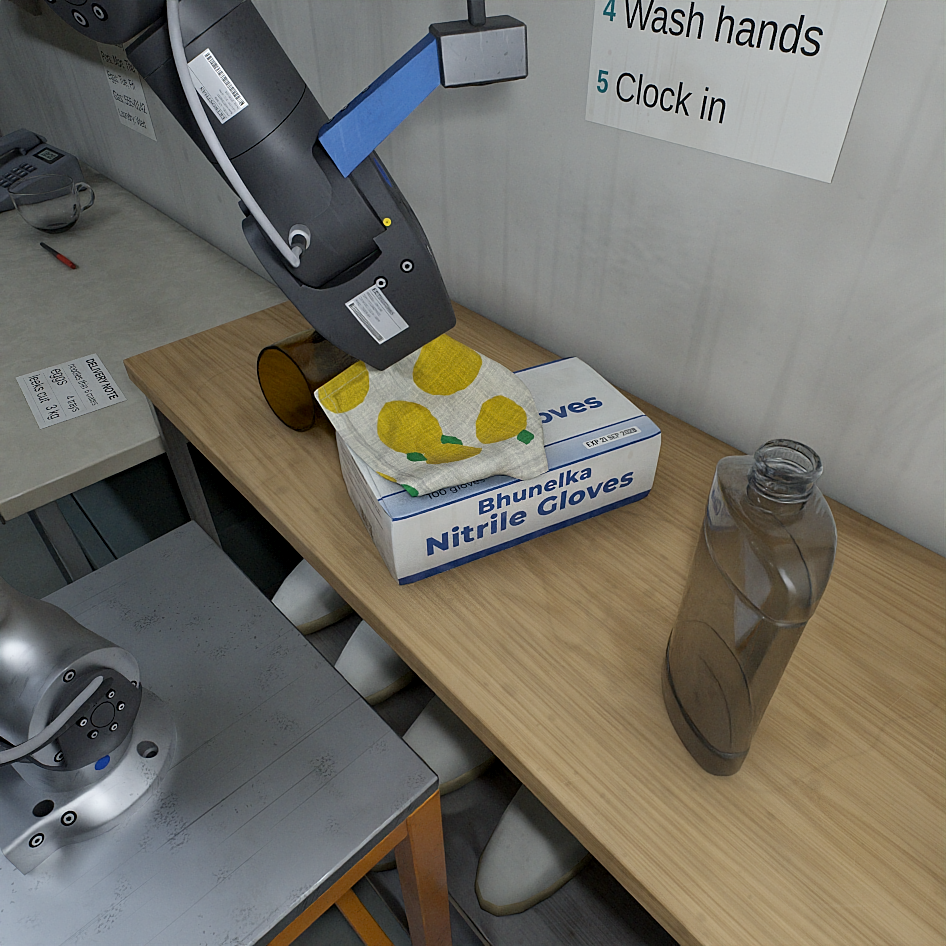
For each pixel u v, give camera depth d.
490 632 0.464
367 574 0.503
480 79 0.340
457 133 0.701
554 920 0.698
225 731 0.479
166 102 0.350
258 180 0.366
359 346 0.440
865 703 0.422
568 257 0.663
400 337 0.445
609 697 0.427
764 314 0.539
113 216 1.423
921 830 0.367
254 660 0.521
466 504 0.472
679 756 0.398
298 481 0.580
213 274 1.215
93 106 1.469
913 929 0.333
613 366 0.682
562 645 0.456
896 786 0.384
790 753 0.399
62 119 1.672
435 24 0.353
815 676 0.437
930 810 0.374
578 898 0.713
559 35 0.566
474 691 0.431
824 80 0.438
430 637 0.461
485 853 0.709
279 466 0.594
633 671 0.440
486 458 0.469
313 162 0.366
